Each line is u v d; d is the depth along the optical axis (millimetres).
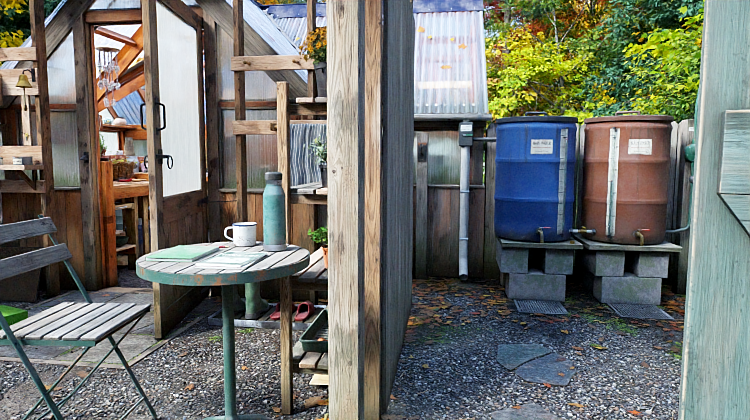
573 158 3567
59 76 3709
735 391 634
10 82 3489
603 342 2797
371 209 1774
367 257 1792
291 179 3184
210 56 3499
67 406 2057
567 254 3546
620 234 3462
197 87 3434
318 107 1894
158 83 2739
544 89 22176
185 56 3196
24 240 3846
